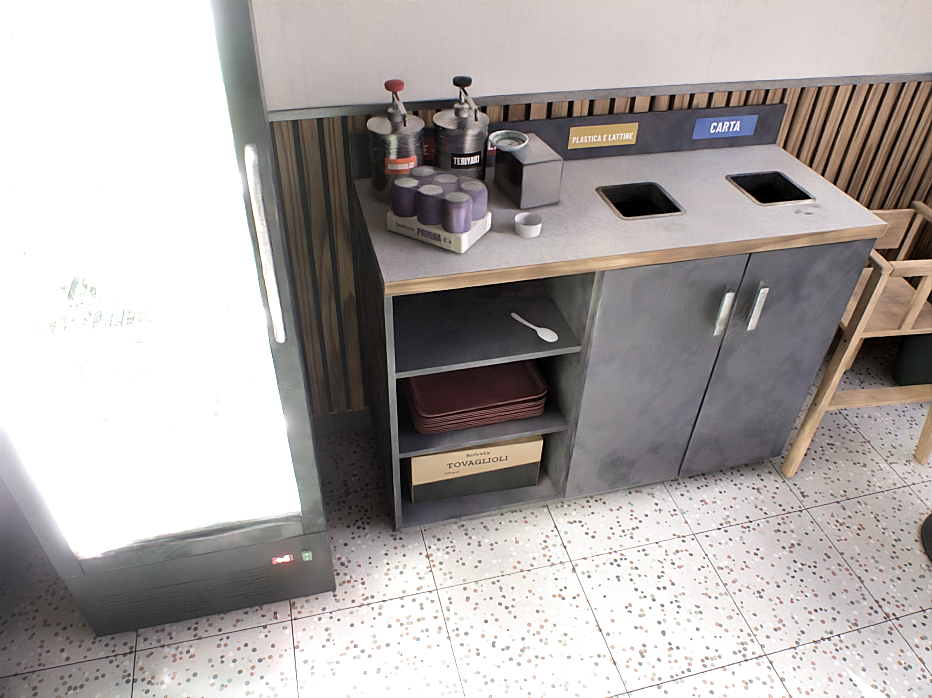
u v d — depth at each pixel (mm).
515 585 2010
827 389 2154
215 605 1852
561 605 1966
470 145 1697
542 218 1717
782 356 1976
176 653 1824
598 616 1943
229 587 1817
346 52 1673
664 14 1808
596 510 2223
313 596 1965
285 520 1714
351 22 1634
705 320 1806
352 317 2149
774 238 1684
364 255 1829
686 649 1874
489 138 1724
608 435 1997
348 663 1820
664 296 1717
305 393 1473
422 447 1892
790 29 1922
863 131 2195
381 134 1636
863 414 2591
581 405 1889
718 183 1895
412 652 1849
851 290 1877
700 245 1641
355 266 2053
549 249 1608
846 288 1867
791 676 1822
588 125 1924
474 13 1690
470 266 1544
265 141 1125
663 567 2069
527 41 1765
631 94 1920
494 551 2096
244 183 1159
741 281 1758
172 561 1701
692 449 2143
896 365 2717
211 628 1881
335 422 2403
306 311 2093
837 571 2070
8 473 1405
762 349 1935
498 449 2033
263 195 1125
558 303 1912
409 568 2043
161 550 1659
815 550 2126
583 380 1847
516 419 1983
